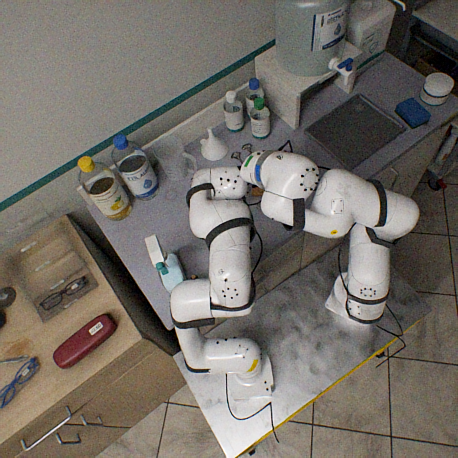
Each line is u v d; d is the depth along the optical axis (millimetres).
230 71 1262
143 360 1179
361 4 1243
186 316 791
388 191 725
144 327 1161
